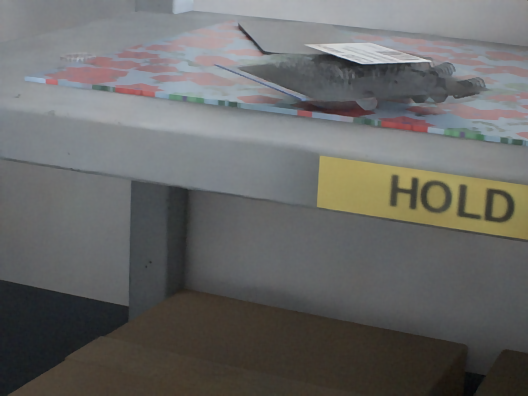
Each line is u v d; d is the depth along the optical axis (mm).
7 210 1149
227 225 1066
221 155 594
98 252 1121
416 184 558
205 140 595
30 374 1183
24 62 754
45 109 628
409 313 1021
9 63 749
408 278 1014
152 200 1034
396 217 565
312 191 580
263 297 1068
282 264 1054
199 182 602
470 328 1004
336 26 964
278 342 925
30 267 1154
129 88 671
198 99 656
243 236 1062
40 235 1141
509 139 598
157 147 606
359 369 884
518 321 987
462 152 578
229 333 938
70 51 799
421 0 958
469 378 1014
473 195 549
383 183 563
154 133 605
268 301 1067
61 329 1156
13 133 636
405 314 1022
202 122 613
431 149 581
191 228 1079
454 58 823
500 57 839
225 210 1063
